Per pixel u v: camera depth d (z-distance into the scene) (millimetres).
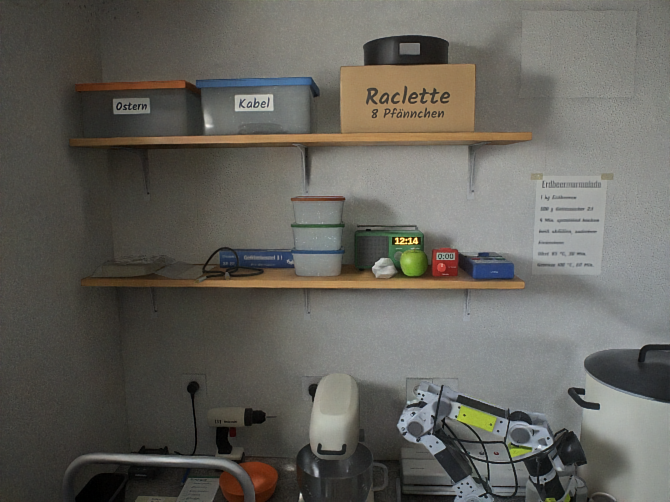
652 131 1504
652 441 1175
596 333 1611
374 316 1646
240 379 1709
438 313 1632
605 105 1501
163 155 1606
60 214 1366
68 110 1397
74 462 1090
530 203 1560
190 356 1707
